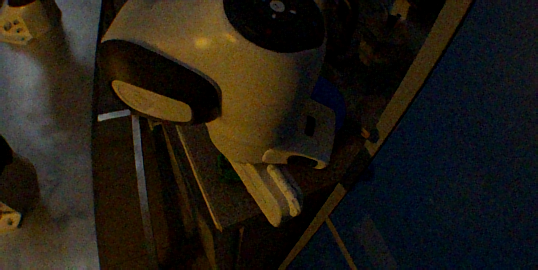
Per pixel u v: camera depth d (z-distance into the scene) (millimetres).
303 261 765
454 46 240
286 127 311
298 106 270
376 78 708
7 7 690
